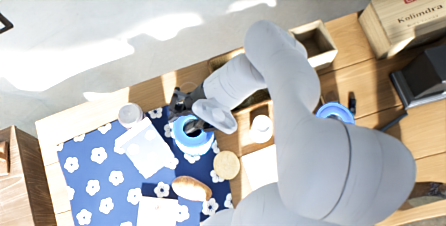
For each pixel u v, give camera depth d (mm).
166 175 1060
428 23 779
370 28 863
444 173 791
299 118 307
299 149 289
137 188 1084
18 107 1432
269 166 949
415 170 255
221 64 1013
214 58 983
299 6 1062
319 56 847
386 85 861
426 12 784
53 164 1189
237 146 999
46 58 1138
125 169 1105
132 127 1003
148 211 1048
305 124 293
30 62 1127
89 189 1135
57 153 1188
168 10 1026
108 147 1132
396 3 807
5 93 1329
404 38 790
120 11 968
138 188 1083
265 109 982
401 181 254
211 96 673
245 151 989
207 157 1025
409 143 825
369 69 881
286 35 508
